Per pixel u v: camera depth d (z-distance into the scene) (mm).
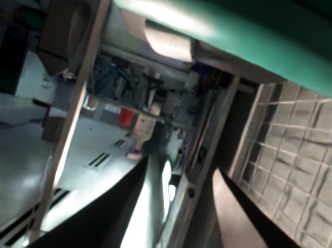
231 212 93
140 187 101
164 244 1442
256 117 1011
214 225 1040
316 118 702
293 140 778
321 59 342
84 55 969
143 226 2713
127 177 91
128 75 3438
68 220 62
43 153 4020
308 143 701
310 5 291
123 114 1048
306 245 587
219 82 1351
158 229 2758
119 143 6773
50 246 53
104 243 59
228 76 1350
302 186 668
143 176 101
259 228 75
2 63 9046
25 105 8040
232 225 92
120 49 3340
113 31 2563
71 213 2485
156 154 7301
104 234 60
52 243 54
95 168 3990
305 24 303
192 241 1465
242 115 1316
